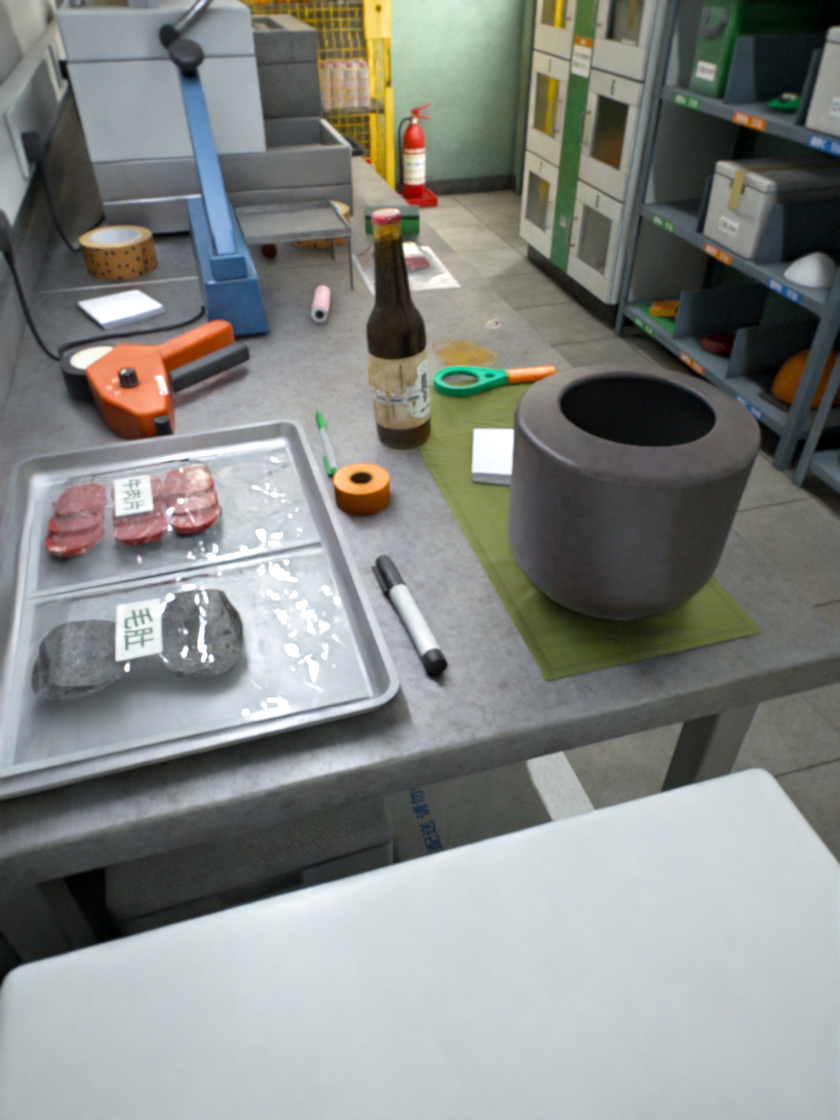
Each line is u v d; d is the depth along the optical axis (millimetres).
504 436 830
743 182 2318
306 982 436
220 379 965
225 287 1006
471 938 454
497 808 1017
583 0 2902
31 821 489
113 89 1237
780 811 519
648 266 3090
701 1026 418
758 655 597
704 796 528
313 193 1413
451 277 1241
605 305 3241
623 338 3142
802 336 2548
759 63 2301
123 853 503
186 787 508
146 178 1325
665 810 519
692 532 531
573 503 529
